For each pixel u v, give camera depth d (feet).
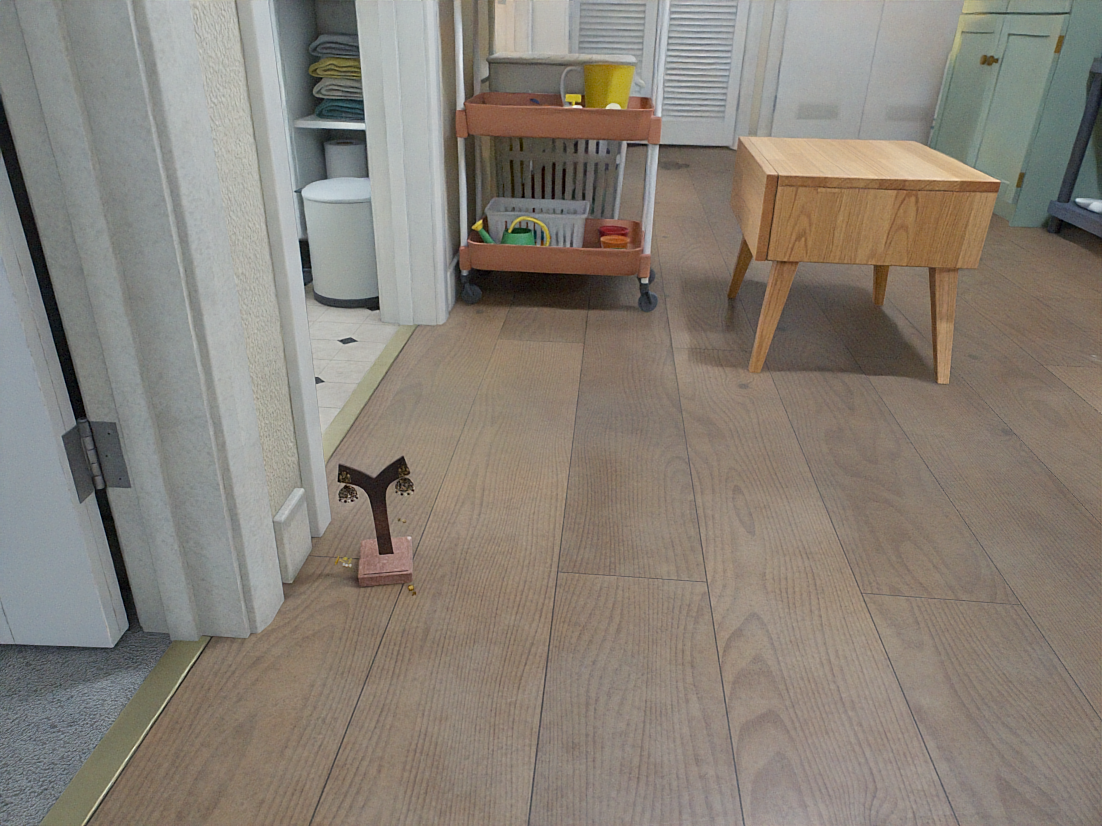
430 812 2.402
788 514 3.872
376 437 4.474
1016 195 9.194
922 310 6.623
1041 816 2.450
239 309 2.702
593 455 4.345
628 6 13.545
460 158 6.019
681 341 5.892
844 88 13.800
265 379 3.065
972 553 3.627
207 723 2.683
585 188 7.234
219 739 2.626
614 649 3.025
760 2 13.297
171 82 2.251
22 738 2.624
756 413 4.849
